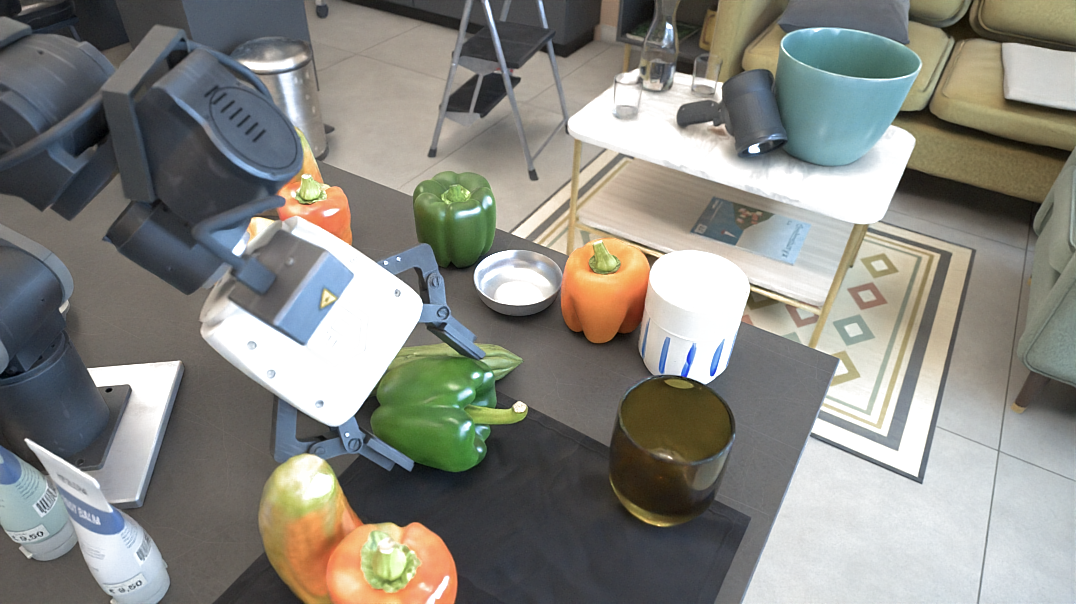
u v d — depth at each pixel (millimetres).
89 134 363
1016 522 1432
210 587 458
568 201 2298
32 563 467
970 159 2118
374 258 729
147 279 694
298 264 326
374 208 799
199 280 390
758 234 1913
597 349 635
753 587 1313
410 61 3155
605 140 1735
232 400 579
